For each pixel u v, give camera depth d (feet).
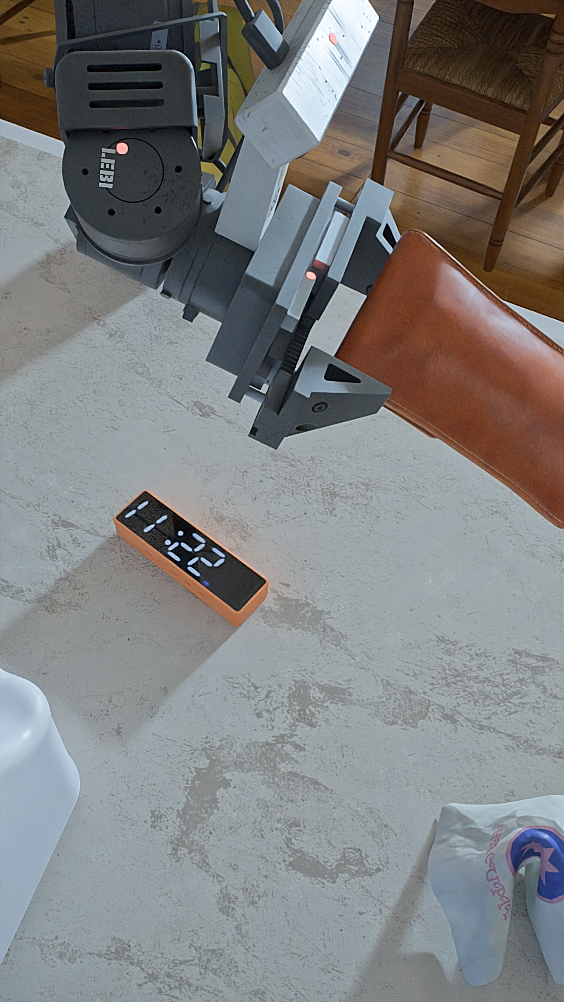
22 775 1.851
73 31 1.506
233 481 2.946
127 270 1.507
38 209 3.604
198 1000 2.150
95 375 3.160
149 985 2.162
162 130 1.263
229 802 2.399
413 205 8.221
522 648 2.671
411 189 8.339
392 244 1.626
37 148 3.821
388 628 2.688
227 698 2.552
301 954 2.211
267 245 1.448
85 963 2.182
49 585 2.718
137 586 2.728
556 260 7.909
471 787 2.446
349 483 2.960
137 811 2.377
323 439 3.052
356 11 1.244
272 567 2.782
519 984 2.196
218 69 1.425
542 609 2.743
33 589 2.709
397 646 2.658
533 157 7.104
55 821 2.179
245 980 2.176
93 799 2.389
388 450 3.038
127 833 2.346
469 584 2.778
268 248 1.445
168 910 2.252
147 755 2.457
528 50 7.002
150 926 2.231
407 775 2.456
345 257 1.478
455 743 2.509
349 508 2.909
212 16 1.402
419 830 2.380
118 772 2.429
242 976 2.181
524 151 6.805
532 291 7.692
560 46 6.141
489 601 2.750
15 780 1.822
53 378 3.146
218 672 2.592
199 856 2.323
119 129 1.257
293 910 2.264
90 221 1.261
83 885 2.275
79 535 2.815
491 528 2.890
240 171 1.338
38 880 2.193
